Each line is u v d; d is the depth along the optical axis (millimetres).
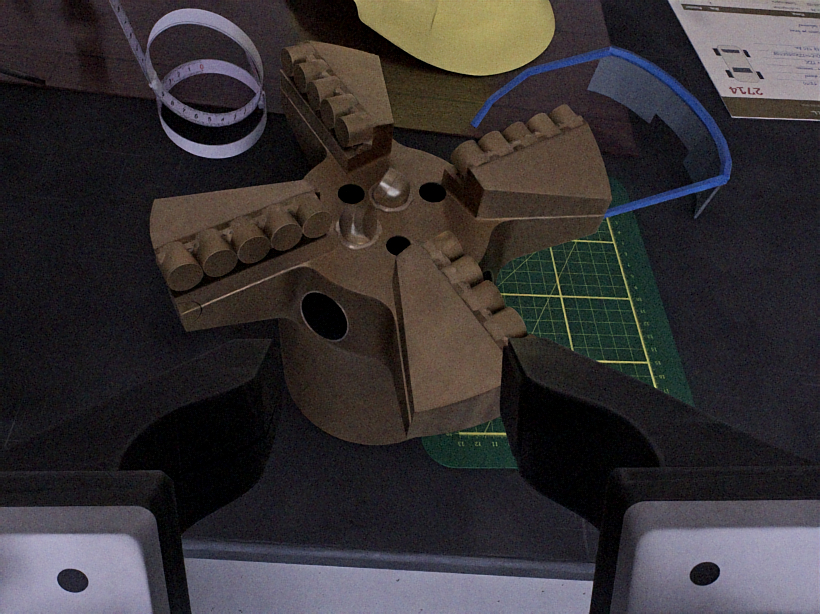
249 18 585
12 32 535
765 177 556
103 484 69
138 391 112
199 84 528
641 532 64
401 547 349
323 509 355
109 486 69
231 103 521
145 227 445
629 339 440
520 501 371
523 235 314
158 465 104
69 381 377
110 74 522
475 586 988
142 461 99
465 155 289
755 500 67
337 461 371
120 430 99
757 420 421
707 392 428
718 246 504
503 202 293
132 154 481
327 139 312
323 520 351
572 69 604
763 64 651
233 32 441
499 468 380
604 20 657
